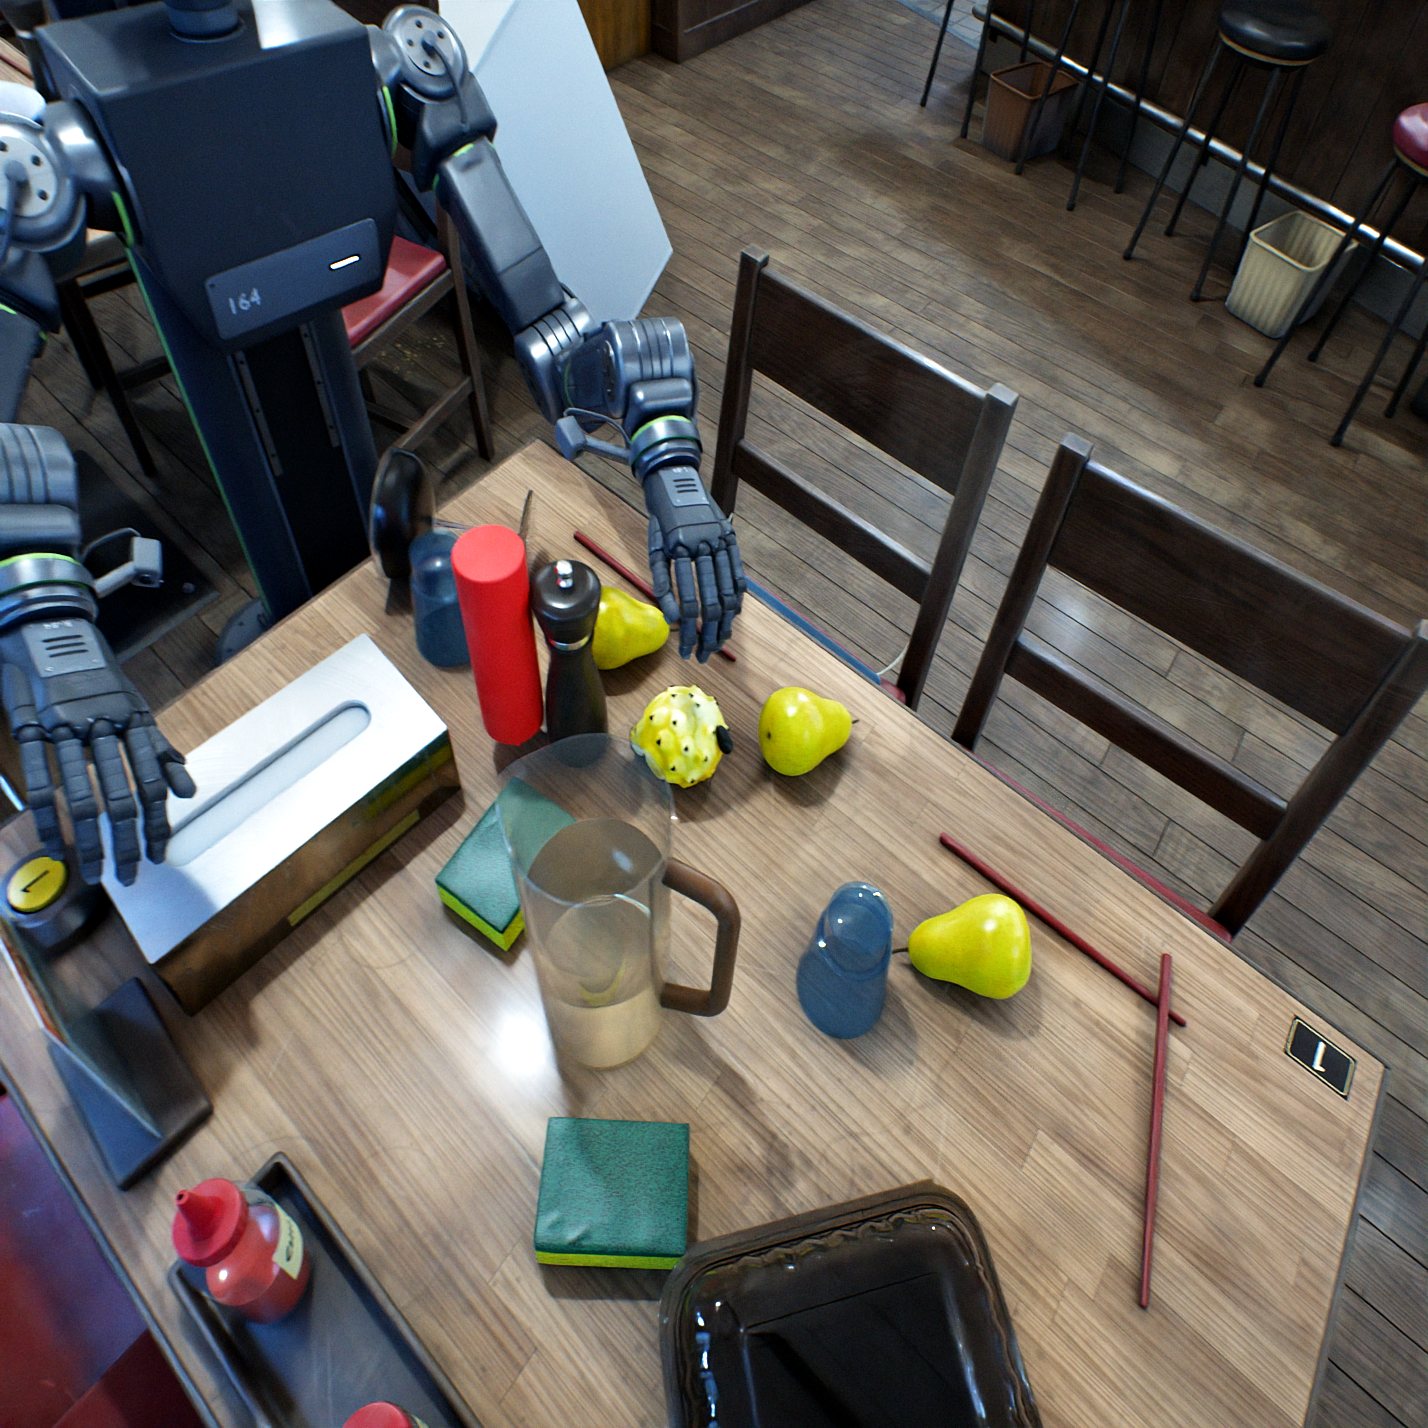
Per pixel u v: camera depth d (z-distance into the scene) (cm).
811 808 78.7
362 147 93.5
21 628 53.7
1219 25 249.5
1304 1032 70.2
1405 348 274.0
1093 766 175.0
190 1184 58.8
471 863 69.6
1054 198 315.0
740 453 126.7
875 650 188.1
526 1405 53.5
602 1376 54.5
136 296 241.3
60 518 55.9
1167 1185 63.1
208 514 196.6
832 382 111.8
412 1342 52.3
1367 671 85.9
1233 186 261.4
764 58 369.1
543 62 178.3
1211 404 249.1
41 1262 79.3
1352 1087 68.0
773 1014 68.0
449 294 184.5
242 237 89.4
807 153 321.2
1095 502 95.1
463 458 213.3
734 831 76.8
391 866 72.6
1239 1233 61.7
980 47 321.2
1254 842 167.6
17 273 76.9
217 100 82.2
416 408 222.8
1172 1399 56.0
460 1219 58.8
